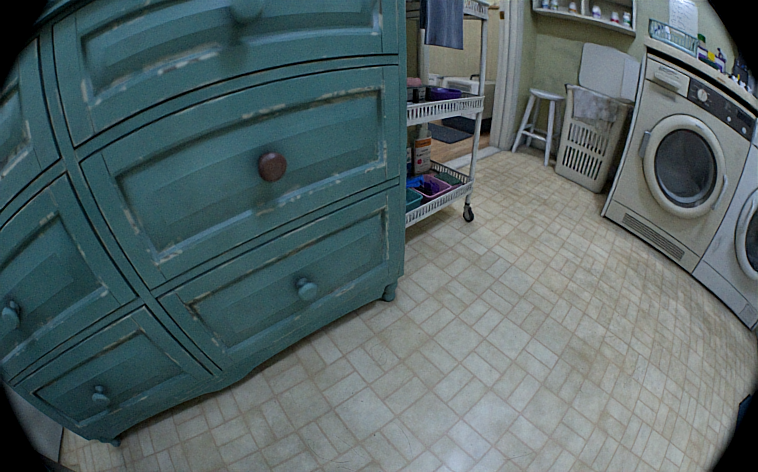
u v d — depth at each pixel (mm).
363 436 473
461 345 642
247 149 314
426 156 1031
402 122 459
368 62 356
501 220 1054
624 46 859
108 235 226
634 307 639
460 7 460
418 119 633
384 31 337
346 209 475
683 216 639
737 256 392
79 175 170
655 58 501
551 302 716
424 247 944
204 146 278
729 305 446
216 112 262
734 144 313
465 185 917
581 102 1059
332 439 466
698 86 379
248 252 389
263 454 422
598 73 1084
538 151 1713
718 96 306
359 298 637
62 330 188
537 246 920
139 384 325
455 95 723
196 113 246
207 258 344
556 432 417
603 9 817
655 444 275
